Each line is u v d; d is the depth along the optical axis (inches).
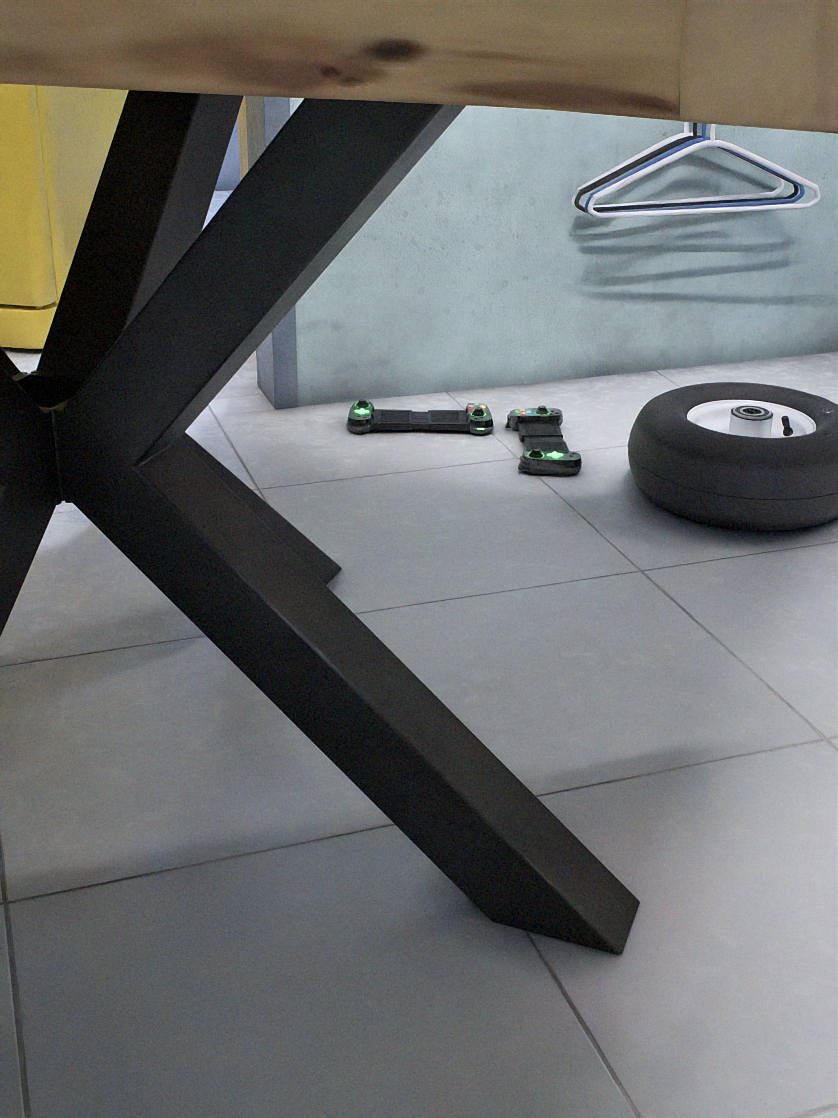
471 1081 38.35
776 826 49.06
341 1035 39.82
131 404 40.85
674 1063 39.05
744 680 58.19
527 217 88.20
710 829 48.84
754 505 69.69
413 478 77.90
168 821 48.85
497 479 77.92
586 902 43.31
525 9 11.74
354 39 12.53
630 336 94.44
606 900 44.03
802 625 62.68
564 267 90.56
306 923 44.11
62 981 41.66
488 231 87.72
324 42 12.66
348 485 76.85
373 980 41.84
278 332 85.74
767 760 52.81
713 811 49.81
